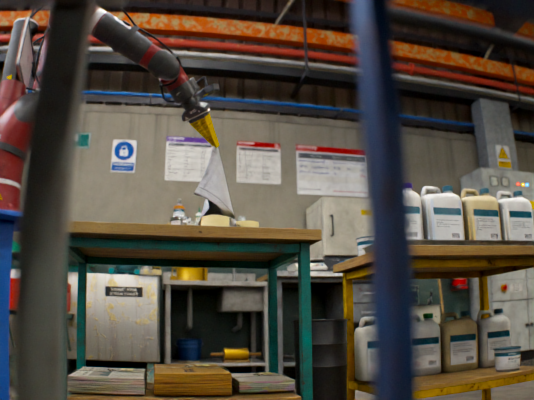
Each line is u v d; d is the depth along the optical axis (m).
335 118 5.207
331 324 1.984
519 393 2.606
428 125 5.289
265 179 4.599
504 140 5.085
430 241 1.885
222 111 4.653
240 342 4.222
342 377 1.968
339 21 5.342
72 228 1.545
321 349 1.959
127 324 3.351
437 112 5.515
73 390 1.531
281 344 3.686
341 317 3.966
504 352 1.916
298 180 4.669
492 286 4.466
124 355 3.297
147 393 1.666
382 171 0.365
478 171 4.761
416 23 0.533
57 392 0.388
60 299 0.417
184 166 4.456
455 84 5.176
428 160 5.047
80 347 1.942
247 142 4.640
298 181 4.666
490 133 5.058
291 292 4.421
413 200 1.964
